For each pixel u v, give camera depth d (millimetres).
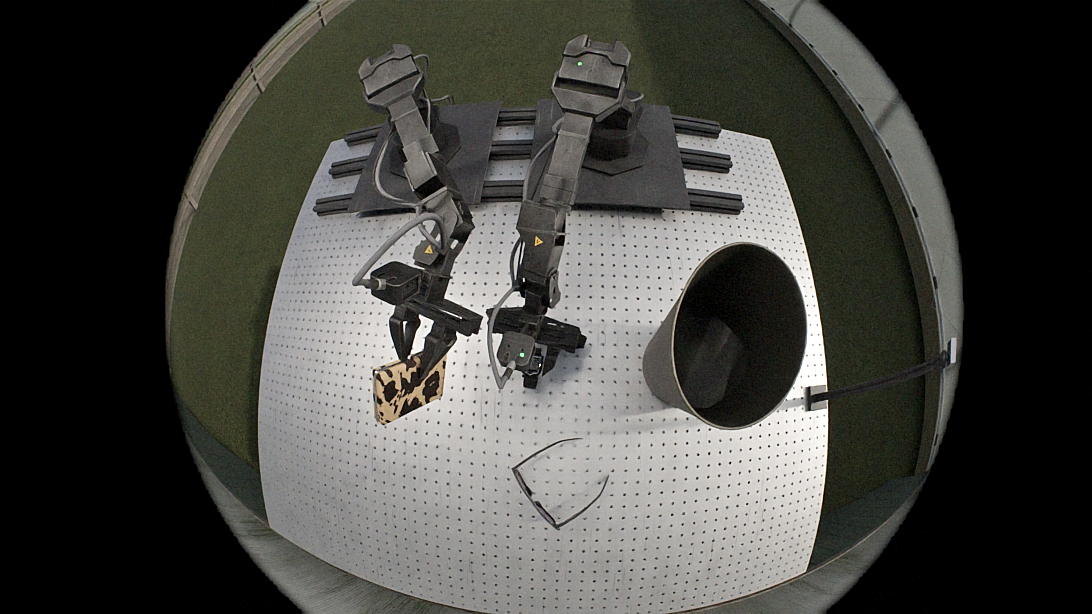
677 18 2607
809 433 639
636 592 546
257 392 1479
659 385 535
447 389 687
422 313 430
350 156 903
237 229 1869
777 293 478
